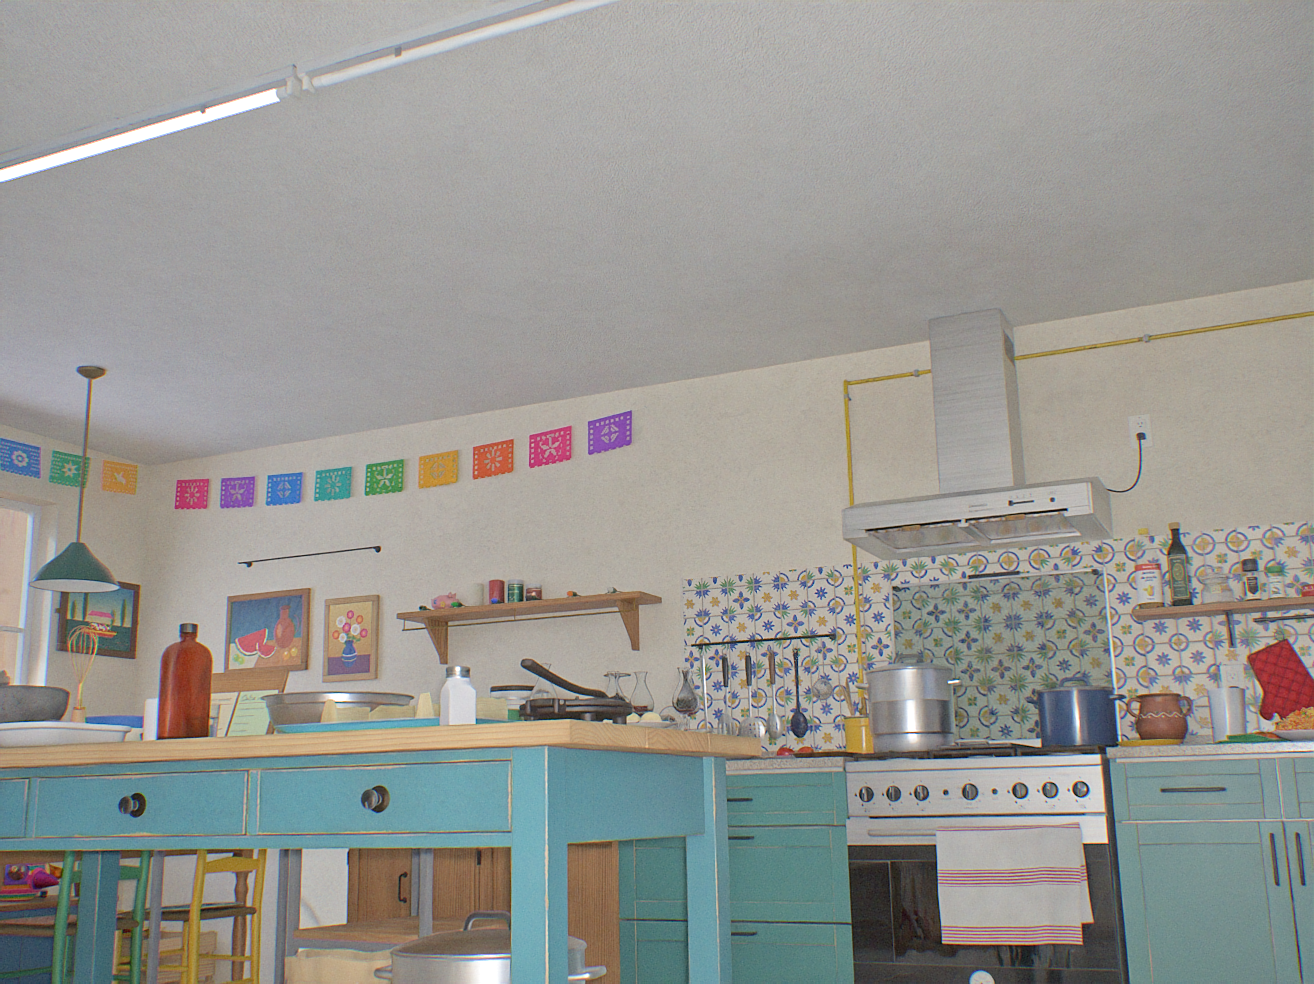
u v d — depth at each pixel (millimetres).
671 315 4725
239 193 3733
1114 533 4625
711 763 2688
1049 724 4290
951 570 4835
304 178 3653
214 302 4522
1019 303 4677
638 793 2420
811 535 5089
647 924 4440
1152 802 3870
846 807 4235
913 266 4336
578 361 5191
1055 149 3574
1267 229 4106
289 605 6055
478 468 5769
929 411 4986
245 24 2937
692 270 4332
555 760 2124
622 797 2363
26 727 2558
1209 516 4507
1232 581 4435
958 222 4013
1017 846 3863
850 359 5157
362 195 3760
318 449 6178
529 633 5525
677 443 5403
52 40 2982
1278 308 4539
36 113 3289
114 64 3082
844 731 4888
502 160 3574
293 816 2287
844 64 3143
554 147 3509
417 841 2177
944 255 4253
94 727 2641
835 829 4236
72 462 6060
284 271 4275
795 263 4293
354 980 2587
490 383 5437
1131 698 4280
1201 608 4323
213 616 6253
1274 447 4462
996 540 4657
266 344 4935
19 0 2834
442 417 5893
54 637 5986
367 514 5989
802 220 3978
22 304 4506
